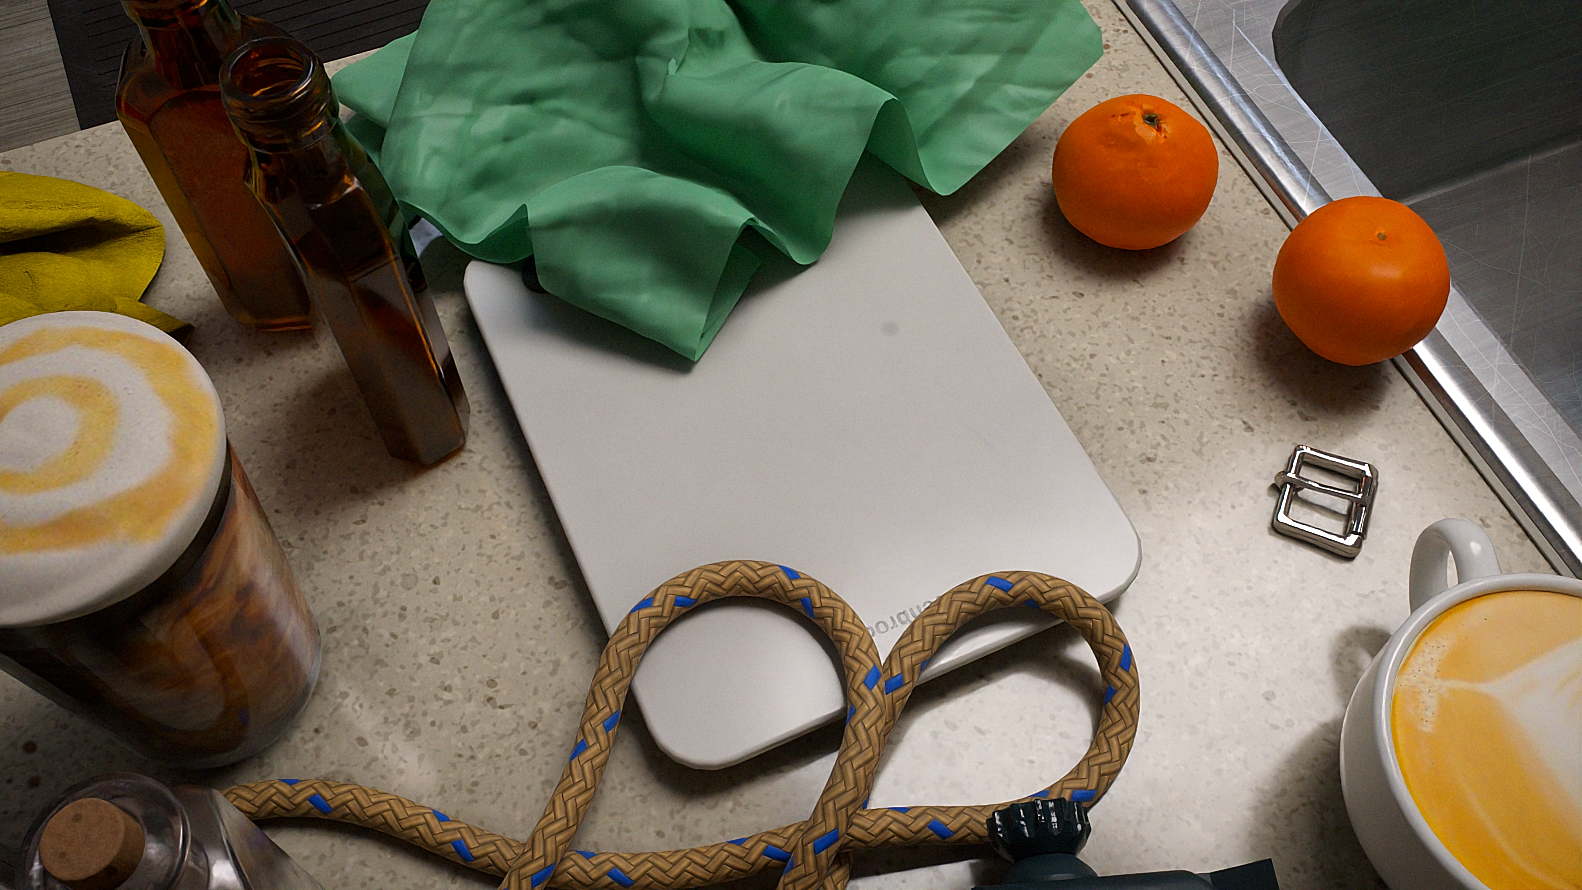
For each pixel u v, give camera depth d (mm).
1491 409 497
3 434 324
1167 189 504
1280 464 490
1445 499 482
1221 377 509
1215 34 597
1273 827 424
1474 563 407
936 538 455
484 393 507
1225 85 579
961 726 441
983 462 470
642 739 439
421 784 432
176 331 520
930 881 416
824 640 437
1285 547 473
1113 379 508
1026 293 529
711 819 426
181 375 344
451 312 526
